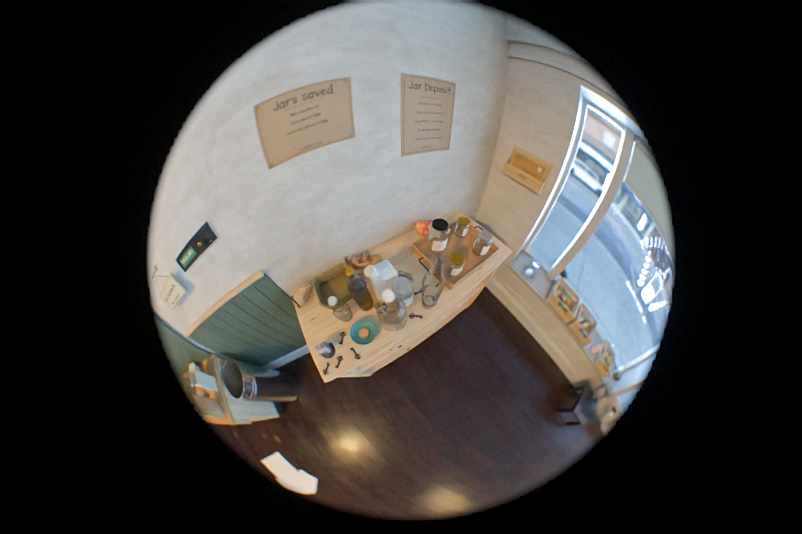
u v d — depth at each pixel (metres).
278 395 0.641
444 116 0.543
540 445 0.414
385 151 0.545
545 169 0.669
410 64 0.297
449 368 1.148
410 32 0.161
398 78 0.333
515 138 0.721
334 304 0.513
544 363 1.051
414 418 0.873
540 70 0.238
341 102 0.319
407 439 0.739
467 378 1.081
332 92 0.277
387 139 0.511
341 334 0.587
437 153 0.685
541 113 0.469
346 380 1.050
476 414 0.859
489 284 1.579
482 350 1.229
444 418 0.864
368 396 0.981
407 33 0.164
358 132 0.433
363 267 0.775
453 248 0.870
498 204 1.117
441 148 0.672
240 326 0.529
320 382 1.001
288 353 0.985
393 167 0.617
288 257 0.575
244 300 0.494
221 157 0.173
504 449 0.540
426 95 0.430
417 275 0.773
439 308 0.672
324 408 0.850
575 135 0.438
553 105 0.368
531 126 0.581
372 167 0.564
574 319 0.822
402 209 0.814
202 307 0.297
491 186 1.089
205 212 0.212
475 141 0.749
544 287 1.102
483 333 1.328
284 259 0.566
